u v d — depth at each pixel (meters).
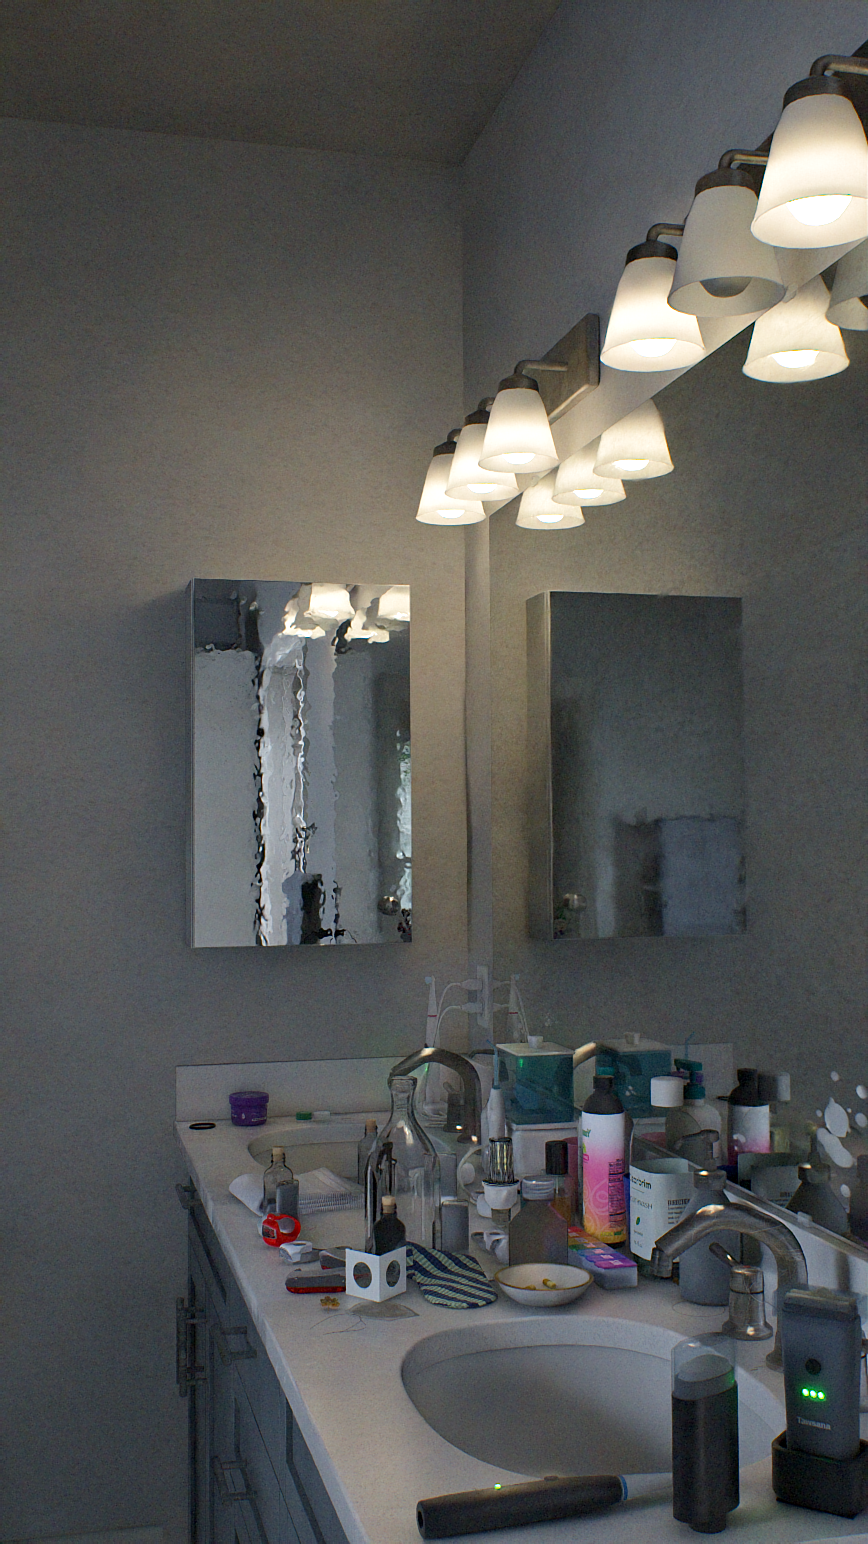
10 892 2.757
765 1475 1.228
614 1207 1.905
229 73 2.660
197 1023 2.829
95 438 2.829
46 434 2.807
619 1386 1.624
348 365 2.953
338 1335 1.582
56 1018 2.768
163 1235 2.798
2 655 2.771
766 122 1.742
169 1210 2.802
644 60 2.099
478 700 2.894
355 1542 1.154
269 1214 1.924
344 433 2.946
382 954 2.920
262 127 2.862
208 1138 2.634
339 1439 1.307
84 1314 2.758
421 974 2.937
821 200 1.395
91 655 2.810
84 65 2.629
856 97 1.505
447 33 2.533
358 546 2.943
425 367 2.991
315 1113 2.783
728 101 1.839
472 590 2.938
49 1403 2.736
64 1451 2.739
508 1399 1.624
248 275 2.913
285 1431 1.653
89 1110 2.775
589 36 2.313
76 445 2.820
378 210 2.981
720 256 1.559
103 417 2.834
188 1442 2.755
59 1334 2.746
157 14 2.469
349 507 2.942
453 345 3.007
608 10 2.235
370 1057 2.896
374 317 2.970
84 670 2.806
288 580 2.906
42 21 2.488
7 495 2.786
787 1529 1.132
